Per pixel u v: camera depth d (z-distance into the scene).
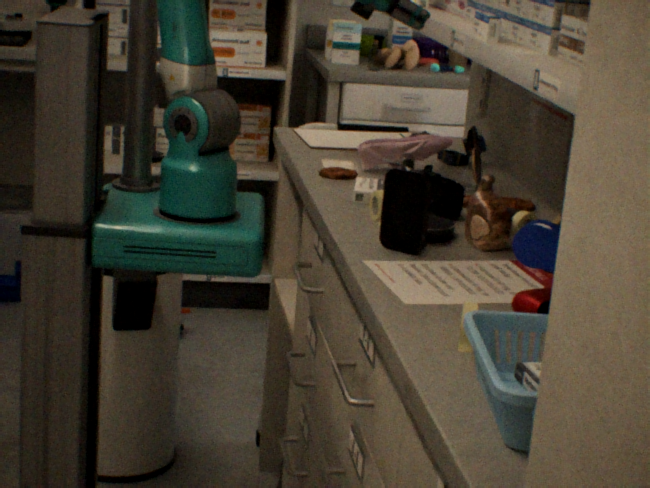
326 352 2.242
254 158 4.535
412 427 1.560
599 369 0.897
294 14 4.223
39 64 1.891
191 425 3.510
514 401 1.261
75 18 1.938
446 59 4.577
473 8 2.434
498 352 1.593
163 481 3.163
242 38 4.267
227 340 4.201
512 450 1.304
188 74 1.986
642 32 0.841
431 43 4.507
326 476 1.972
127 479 3.136
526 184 2.587
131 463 3.131
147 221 2.007
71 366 2.016
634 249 0.842
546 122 2.468
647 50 0.832
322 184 2.452
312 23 4.659
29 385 2.022
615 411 0.864
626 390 0.846
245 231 2.001
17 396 3.602
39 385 2.023
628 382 0.844
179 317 3.153
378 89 4.157
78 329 1.998
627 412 0.843
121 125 4.470
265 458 3.252
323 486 2.219
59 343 2.004
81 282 1.977
